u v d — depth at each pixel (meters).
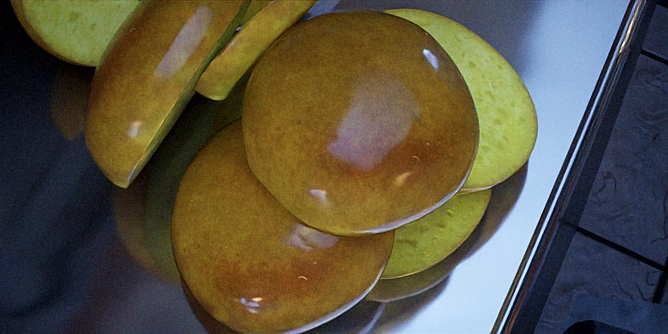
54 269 0.528
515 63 0.579
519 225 0.538
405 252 0.519
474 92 0.543
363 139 0.456
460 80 0.487
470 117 0.480
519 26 0.589
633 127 1.657
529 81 0.574
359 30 0.481
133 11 0.494
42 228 0.538
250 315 0.488
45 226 0.538
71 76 0.576
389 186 0.458
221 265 0.487
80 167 0.553
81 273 0.527
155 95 0.471
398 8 0.594
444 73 0.481
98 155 0.495
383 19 0.490
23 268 0.529
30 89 0.573
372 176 0.456
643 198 1.605
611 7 0.595
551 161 0.553
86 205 0.543
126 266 0.529
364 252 0.486
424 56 0.480
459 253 0.531
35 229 0.538
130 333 0.514
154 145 0.519
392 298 0.522
